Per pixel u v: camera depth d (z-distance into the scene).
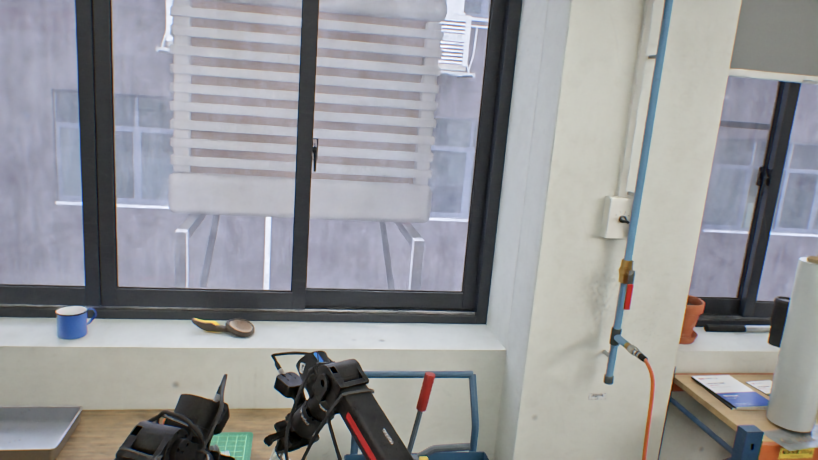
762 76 2.135
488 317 2.226
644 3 1.674
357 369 1.082
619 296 1.803
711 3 1.703
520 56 2.004
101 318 2.026
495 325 2.146
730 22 1.724
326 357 1.166
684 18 1.701
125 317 2.038
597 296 1.852
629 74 1.712
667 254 1.857
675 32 1.706
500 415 2.059
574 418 1.936
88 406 1.855
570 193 1.764
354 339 2.020
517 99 2.017
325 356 1.166
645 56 1.691
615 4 1.662
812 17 2.126
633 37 1.690
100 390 1.850
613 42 1.685
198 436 0.884
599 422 1.954
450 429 2.064
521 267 1.923
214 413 0.940
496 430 2.093
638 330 1.900
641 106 1.739
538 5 1.867
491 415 2.077
